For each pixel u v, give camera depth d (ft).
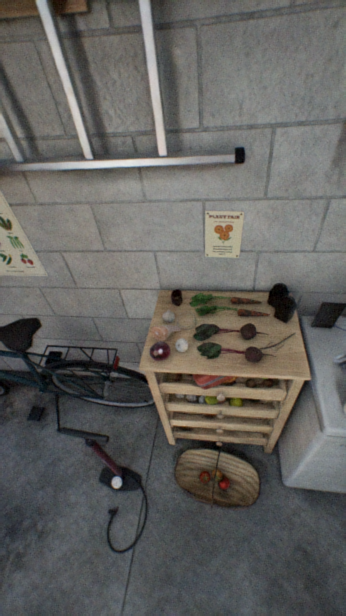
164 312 4.120
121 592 4.187
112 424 5.986
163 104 2.532
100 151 3.072
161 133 2.629
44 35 2.463
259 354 3.280
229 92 2.574
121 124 2.859
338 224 3.370
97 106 2.771
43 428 6.036
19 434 5.983
